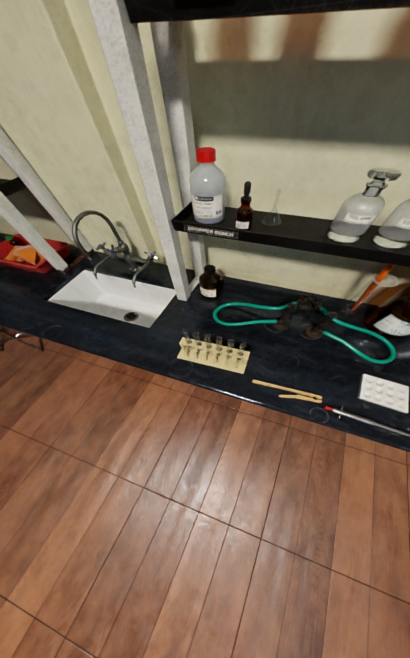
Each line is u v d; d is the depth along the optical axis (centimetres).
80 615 86.8
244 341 71.6
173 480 111.7
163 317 78.6
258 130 47.7
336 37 34.1
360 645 80.6
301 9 22.3
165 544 98.0
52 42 40.9
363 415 57.1
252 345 70.6
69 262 99.1
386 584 89.0
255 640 82.0
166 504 106.2
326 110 41.7
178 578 91.8
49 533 101.4
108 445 122.1
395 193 50.6
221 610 86.4
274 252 77.9
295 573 91.6
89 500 108.1
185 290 77.5
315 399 59.9
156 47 34.8
